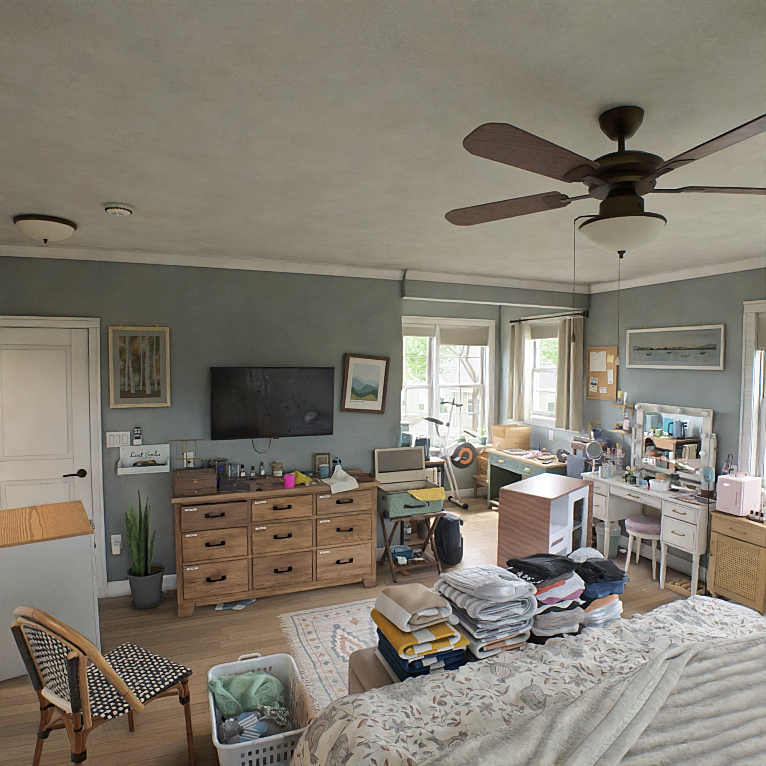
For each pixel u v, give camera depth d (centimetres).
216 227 296.7
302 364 410.6
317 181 220.0
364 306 428.5
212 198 242.6
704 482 370.6
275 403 385.4
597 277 459.2
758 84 132.0
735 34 111.4
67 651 167.0
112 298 356.2
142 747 216.3
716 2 101.2
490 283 465.1
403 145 181.9
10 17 106.6
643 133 166.7
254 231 306.6
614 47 119.9
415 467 438.3
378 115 159.1
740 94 137.9
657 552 434.2
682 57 122.2
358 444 431.7
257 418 381.5
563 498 392.0
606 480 430.0
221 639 310.3
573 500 395.5
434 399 631.3
